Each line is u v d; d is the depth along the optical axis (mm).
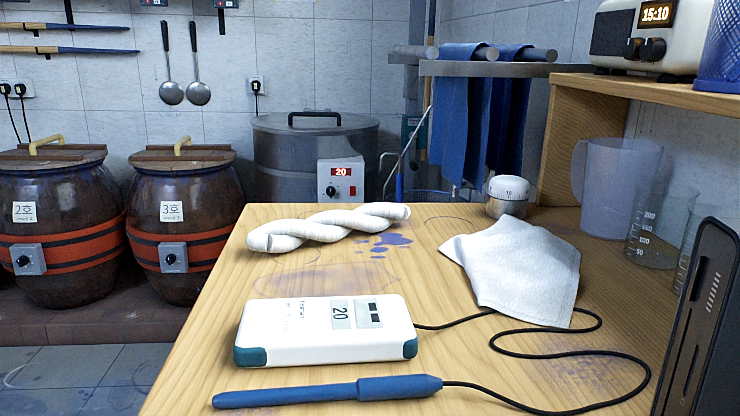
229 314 473
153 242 1761
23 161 1731
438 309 491
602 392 378
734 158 574
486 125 893
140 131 2167
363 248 632
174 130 2177
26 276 1793
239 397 348
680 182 663
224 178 1848
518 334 452
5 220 1706
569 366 408
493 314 485
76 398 1575
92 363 1745
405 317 424
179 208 1741
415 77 1762
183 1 2010
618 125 777
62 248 1757
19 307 1922
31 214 1699
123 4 1996
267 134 1697
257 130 1738
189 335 438
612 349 433
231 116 2178
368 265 584
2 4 1961
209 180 1794
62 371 1700
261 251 582
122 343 1857
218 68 2107
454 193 1333
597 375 398
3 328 1797
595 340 446
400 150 2291
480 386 367
